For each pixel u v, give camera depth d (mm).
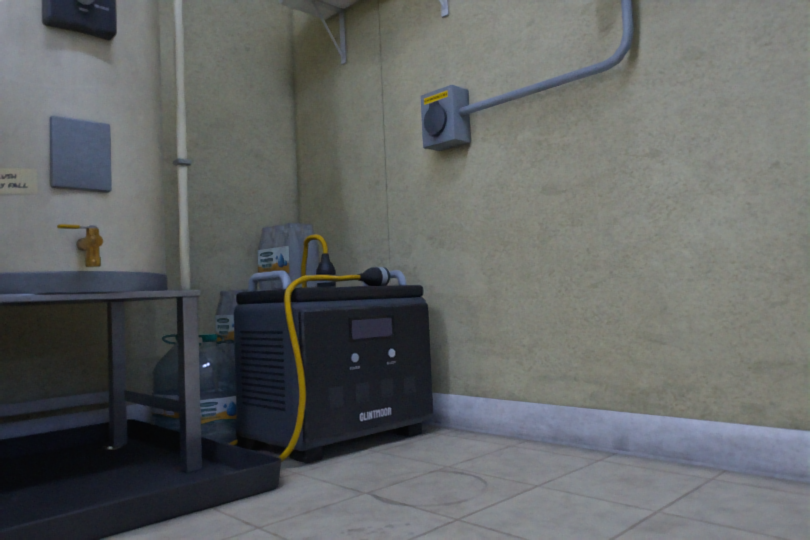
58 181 1233
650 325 1374
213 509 1148
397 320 1633
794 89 1181
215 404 1678
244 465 1370
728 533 932
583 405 1488
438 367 1819
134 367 1878
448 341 1793
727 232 1263
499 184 1668
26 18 1236
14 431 1643
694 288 1308
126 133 1356
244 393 1581
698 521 984
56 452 1665
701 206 1299
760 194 1221
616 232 1432
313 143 2260
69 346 1760
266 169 2242
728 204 1262
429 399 1694
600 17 1464
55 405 1639
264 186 2232
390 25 1974
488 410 1671
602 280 1455
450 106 1698
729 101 1262
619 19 1430
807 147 1166
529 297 1598
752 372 1229
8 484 1371
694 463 1293
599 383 1459
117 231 1320
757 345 1223
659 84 1364
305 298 1458
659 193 1362
